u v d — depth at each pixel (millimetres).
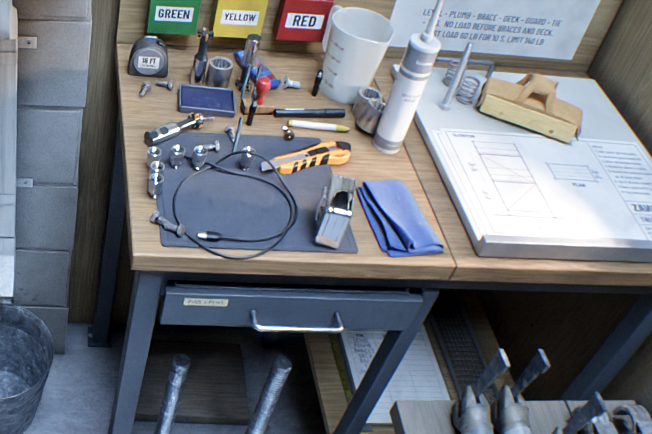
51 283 2019
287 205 1298
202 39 1451
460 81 1508
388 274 1234
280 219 1275
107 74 1711
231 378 2131
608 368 1446
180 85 1501
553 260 1228
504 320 1920
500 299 1943
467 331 1916
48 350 1972
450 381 1813
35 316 2001
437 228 1273
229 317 1335
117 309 2244
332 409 1760
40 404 2111
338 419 1742
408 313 1317
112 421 1619
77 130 1686
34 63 1574
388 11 1543
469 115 1454
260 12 1523
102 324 2193
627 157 1381
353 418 1576
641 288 1298
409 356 1854
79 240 2060
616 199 1300
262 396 1745
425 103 1475
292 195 1308
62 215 1856
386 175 1360
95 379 2168
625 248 1204
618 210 1280
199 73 1503
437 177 1360
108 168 1892
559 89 1527
